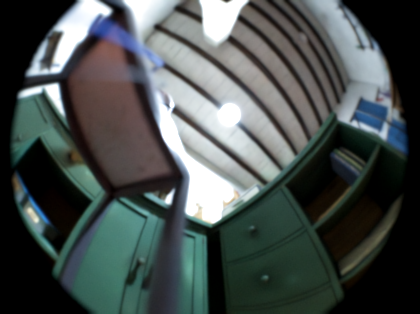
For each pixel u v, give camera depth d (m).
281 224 0.382
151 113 0.173
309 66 1.604
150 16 0.944
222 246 0.538
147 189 0.248
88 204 0.322
